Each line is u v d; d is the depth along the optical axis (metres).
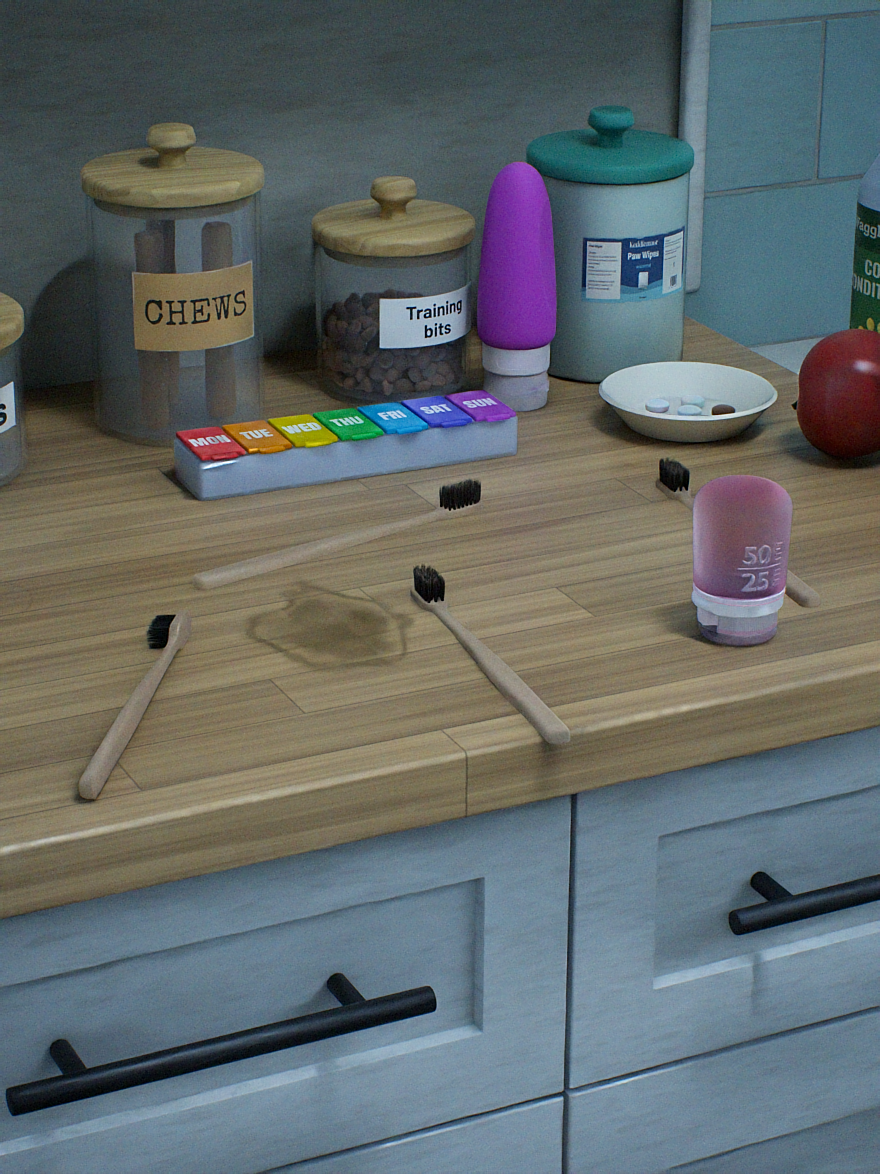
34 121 1.568
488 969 1.253
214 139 1.620
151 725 1.199
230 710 1.213
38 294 1.606
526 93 1.700
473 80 1.681
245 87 1.617
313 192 1.660
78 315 1.621
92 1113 1.196
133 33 1.576
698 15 1.716
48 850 1.102
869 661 1.264
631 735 1.211
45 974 1.151
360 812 1.162
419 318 1.566
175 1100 1.212
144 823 1.118
